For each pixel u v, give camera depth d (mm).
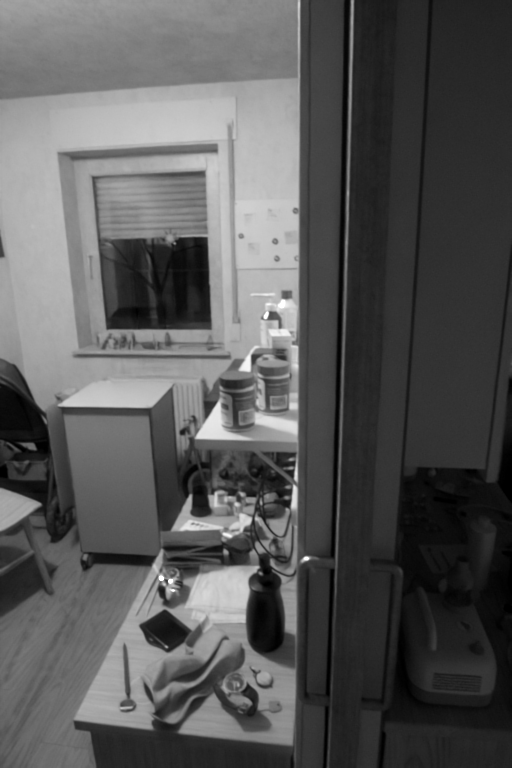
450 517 1294
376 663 702
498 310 659
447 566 1094
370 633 689
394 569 627
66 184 3057
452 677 734
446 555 1134
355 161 469
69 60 2323
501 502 1361
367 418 538
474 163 614
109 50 2222
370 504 565
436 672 736
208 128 2780
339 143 523
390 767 776
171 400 2579
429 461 730
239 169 2831
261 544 1240
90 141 2882
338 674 638
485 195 623
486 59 581
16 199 3045
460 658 737
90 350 3239
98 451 2297
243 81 2700
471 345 676
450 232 640
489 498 1385
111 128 2846
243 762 848
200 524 1468
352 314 509
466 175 619
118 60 2347
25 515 2106
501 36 572
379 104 453
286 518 1494
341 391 561
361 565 589
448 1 570
